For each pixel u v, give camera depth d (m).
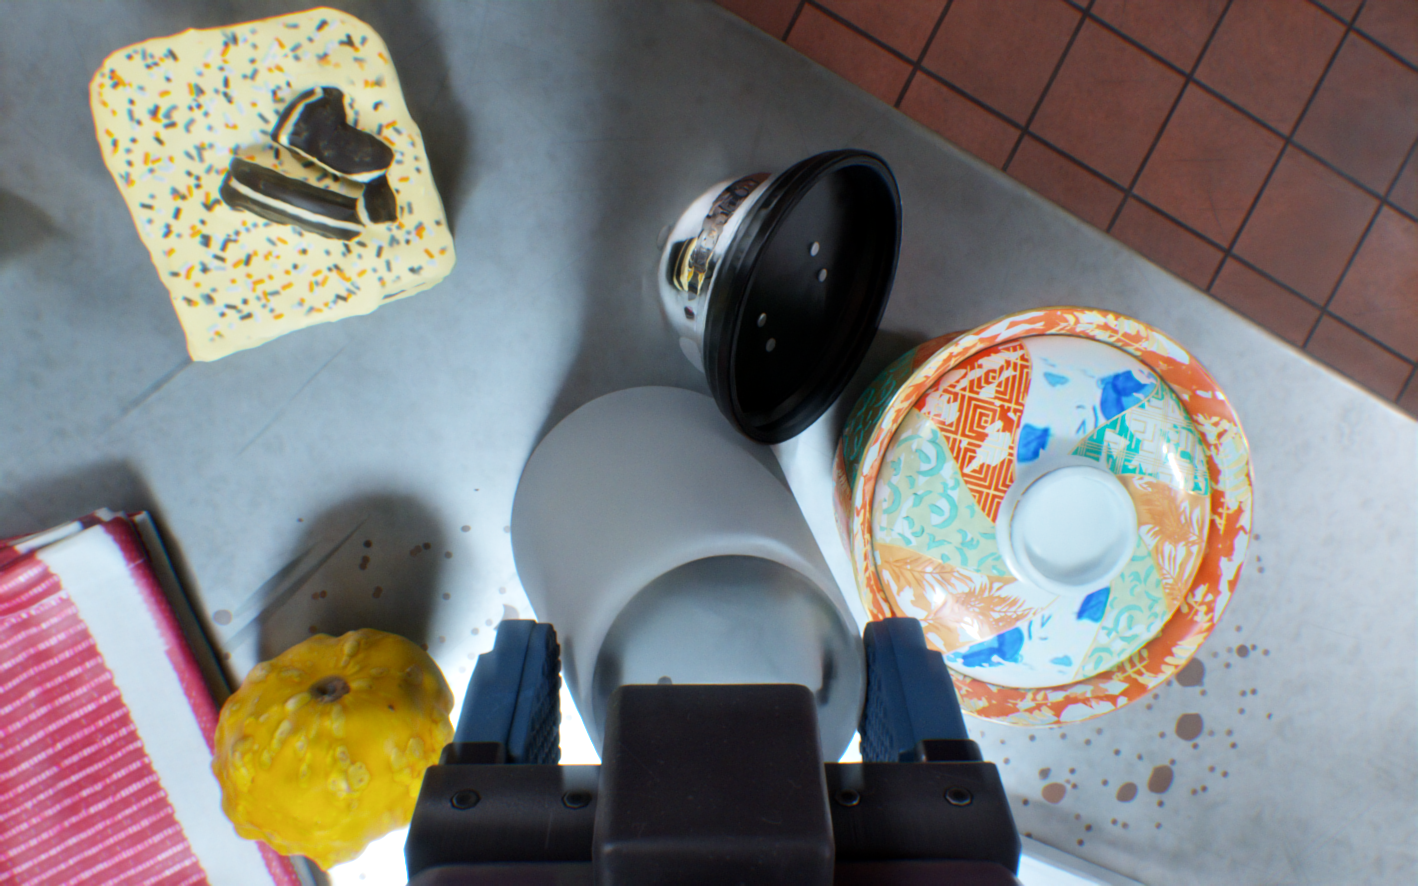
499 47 0.369
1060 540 0.324
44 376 0.365
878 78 1.460
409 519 0.386
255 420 0.375
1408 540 0.435
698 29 0.376
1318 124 1.545
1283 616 0.433
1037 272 0.402
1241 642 0.432
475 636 0.394
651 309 0.386
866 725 0.259
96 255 0.362
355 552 0.385
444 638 0.393
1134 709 0.430
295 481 0.379
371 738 0.323
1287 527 0.428
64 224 0.359
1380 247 1.581
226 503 0.377
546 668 0.248
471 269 0.377
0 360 0.362
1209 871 0.444
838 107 0.385
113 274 0.363
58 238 0.360
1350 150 1.556
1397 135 1.562
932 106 1.474
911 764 0.207
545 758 0.248
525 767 0.207
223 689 0.380
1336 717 0.442
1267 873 0.447
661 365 0.389
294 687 0.331
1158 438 0.328
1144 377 0.330
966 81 1.476
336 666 0.336
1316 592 0.433
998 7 1.468
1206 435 0.340
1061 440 0.322
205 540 0.378
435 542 0.388
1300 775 0.443
